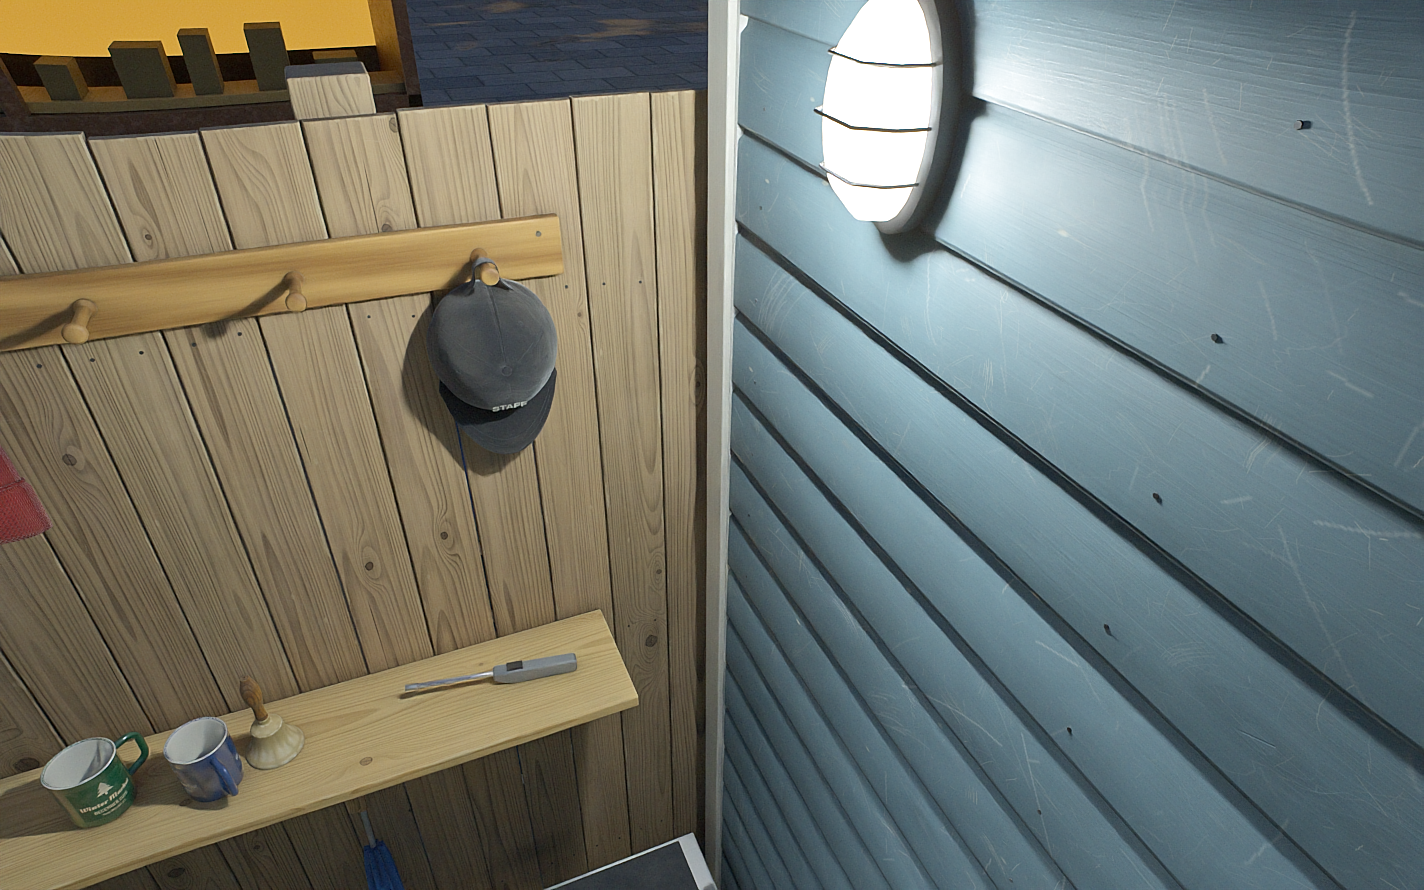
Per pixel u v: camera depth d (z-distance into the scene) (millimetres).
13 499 1021
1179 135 509
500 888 1916
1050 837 777
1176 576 590
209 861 1536
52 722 1280
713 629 1581
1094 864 728
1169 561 596
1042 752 762
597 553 1516
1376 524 455
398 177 1066
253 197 1015
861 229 849
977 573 793
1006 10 614
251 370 1119
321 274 1073
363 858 1689
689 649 1748
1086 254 594
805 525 1122
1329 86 429
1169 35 502
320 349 1139
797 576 1185
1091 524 646
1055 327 640
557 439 1358
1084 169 581
